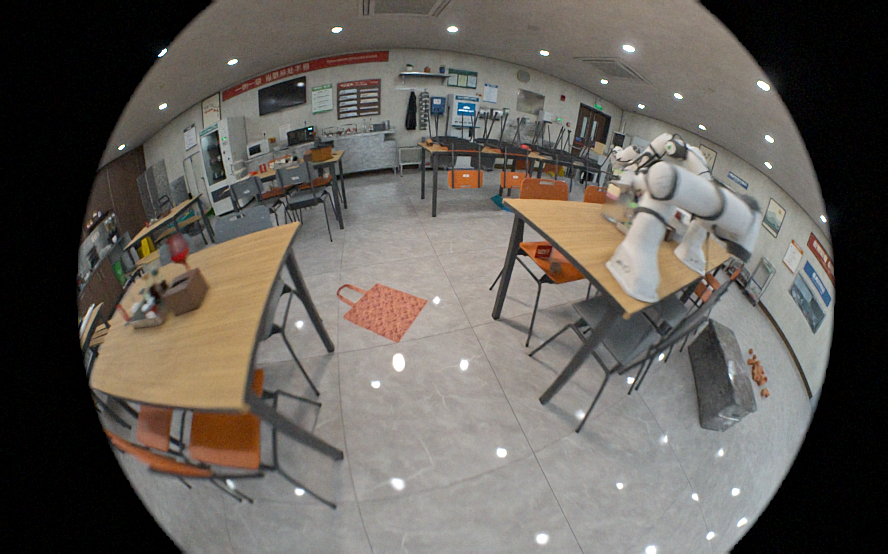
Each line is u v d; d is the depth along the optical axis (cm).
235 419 44.8
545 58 250.9
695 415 86.3
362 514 60.3
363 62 254.7
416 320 143.0
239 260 56.9
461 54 290.8
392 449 85.4
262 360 106.5
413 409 101.2
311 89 254.5
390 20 142.9
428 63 291.9
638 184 70.6
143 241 144.3
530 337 138.5
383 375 113.2
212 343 33.4
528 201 103.7
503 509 67.0
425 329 138.3
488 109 376.0
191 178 227.3
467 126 363.5
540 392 111.0
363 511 61.5
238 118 207.5
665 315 94.9
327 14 92.4
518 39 193.6
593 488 69.6
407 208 270.4
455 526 61.1
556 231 81.5
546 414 101.5
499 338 136.9
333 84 265.8
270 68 185.3
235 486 48.4
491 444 90.4
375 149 350.6
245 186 139.4
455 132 376.5
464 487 74.9
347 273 172.1
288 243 64.9
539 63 287.7
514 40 200.3
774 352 105.7
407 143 395.1
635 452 79.4
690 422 83.7
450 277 176.3
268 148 266.2
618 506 59.1
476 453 87.0
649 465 71.5
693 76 78.1
